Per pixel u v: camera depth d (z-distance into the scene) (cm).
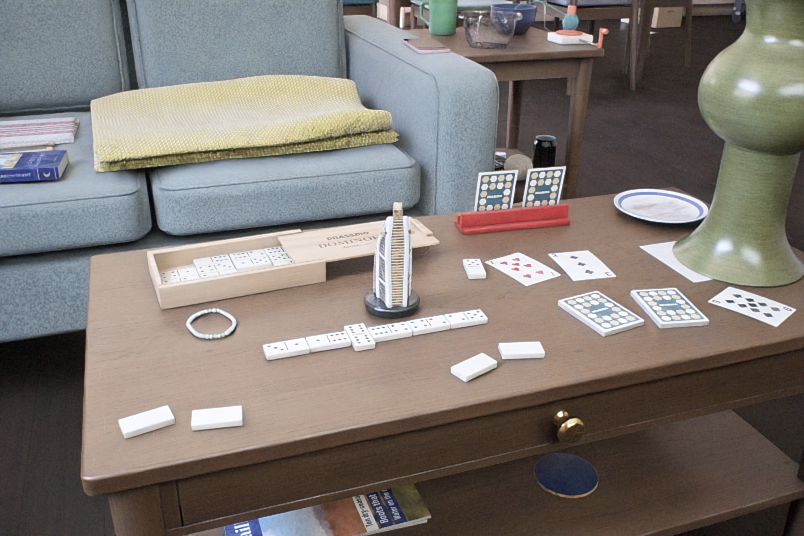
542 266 107.2
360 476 80.8
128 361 83.9
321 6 187.7
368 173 149.6
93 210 134.3
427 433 81.5
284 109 164.5
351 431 74.2
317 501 80.6
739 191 102.4
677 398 92.6
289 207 146.4
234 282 96.9
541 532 102.5
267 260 105.0
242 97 167.6
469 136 152.9
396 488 108.5
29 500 124.8
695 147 314.4
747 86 93.5
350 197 149.8
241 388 79.6
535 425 86.4
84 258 139.9
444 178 155.6
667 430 122.9
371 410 76.5
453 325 91.1
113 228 136.8
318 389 79.7
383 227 89.9
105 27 174.2
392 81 167.9
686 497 108.9
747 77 93.6
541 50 197.3
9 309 138.3
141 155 138.2
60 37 170.6
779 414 148.9
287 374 82.1
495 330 91.2
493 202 118.4
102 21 173.4
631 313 94.0
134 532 72.8
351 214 152.1
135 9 176.3
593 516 105.3
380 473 81.6
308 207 147.7
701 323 92.7
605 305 95.8
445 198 157.5
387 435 76.0
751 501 108.3
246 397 78.2
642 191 132.1
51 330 142.6
